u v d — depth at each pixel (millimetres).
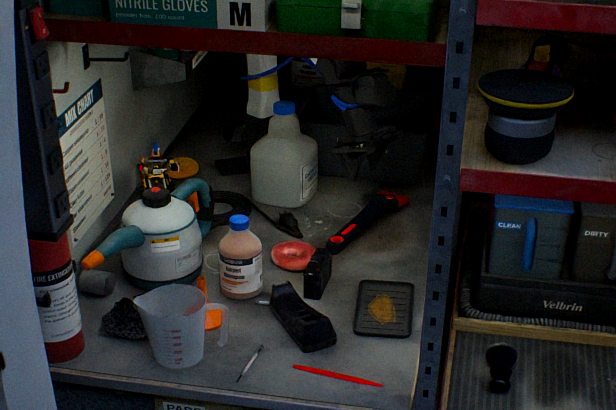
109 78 1850
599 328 1867
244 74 2735
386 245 1915
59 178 1250
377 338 1643
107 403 1608
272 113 2119
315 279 1717
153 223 1697
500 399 1718
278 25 1444
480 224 2276
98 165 1845
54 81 1612
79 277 1802
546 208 1811
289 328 1637
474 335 1888
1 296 1114
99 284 1723
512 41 1720
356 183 2149
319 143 2121
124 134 1964
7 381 1152
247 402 1509
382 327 1665
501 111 1232
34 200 1234
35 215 1247
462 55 1163
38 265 1464
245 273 1709
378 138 1890
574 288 1873
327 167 2157
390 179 2146
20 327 1172
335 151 1926
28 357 1203
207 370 1563
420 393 1463
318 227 1975
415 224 1989
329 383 1537
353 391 1519
